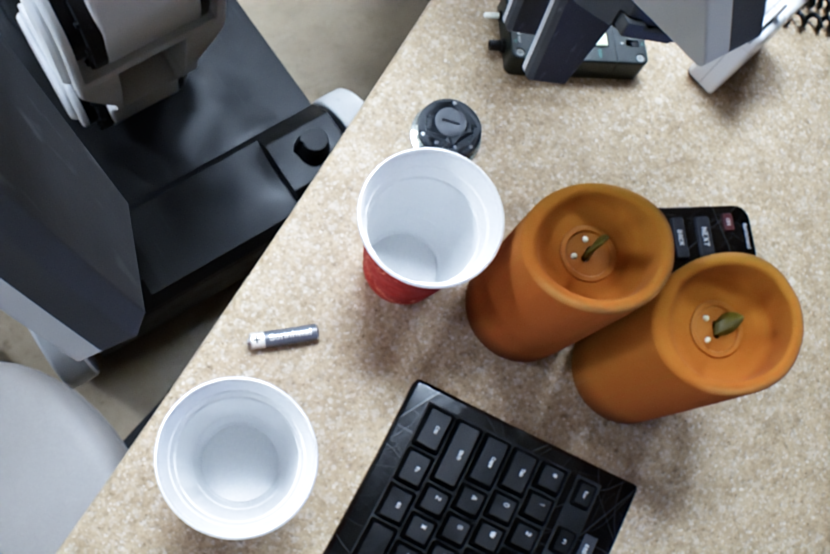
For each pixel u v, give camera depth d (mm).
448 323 526
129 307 85
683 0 76
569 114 585
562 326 418
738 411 493
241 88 1285
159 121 1265
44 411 741
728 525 463
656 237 400
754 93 588
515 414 501
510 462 468
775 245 538
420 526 456
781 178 559
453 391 508
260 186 1195
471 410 488
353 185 568
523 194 561
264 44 1316
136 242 1165
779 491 469
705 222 530
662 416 453
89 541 476
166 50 1057
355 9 1538
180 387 515
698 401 394
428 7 627
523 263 414
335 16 1533
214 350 524
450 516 457
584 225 424
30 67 1310
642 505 472
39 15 782
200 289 1185
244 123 1260
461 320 527
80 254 78
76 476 714
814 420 486
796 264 532
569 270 414
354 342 524
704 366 391
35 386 755
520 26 380
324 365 518
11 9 1333
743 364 390
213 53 1312
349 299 535
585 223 426
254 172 1204
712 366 391
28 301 78
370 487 473
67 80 874
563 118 584
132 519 482
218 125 1260
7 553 680
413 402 493
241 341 526
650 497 474
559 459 469
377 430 500
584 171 567
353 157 576
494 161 572
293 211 563
